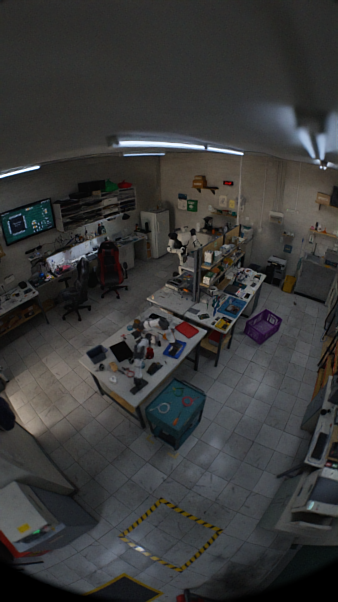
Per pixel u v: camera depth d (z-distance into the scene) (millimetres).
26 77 208
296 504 874
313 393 2400
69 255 4638
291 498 980
